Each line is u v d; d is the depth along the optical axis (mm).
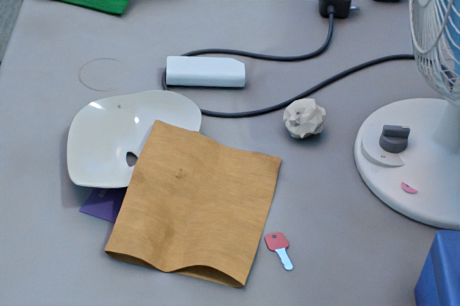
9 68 1070
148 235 869
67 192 929
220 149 987
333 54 1144
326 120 1047
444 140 960
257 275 868
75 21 1151
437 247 794
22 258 860
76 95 1044
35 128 997
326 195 956
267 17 1193
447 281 762
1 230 884
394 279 878
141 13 1176
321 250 898
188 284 853
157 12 1181
